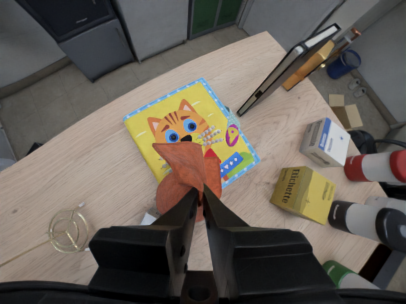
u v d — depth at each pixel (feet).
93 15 2.485
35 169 0.809
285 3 3.421
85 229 0.789
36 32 2.908
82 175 0.849
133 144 0.929
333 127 0.945
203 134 0.857
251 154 0.901
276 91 1.155
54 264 0.720
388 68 4.542
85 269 0.740
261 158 1.022
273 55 1.236
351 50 4.703
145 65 4.297
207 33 4.838
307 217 0.764
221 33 4.942
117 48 3.468
